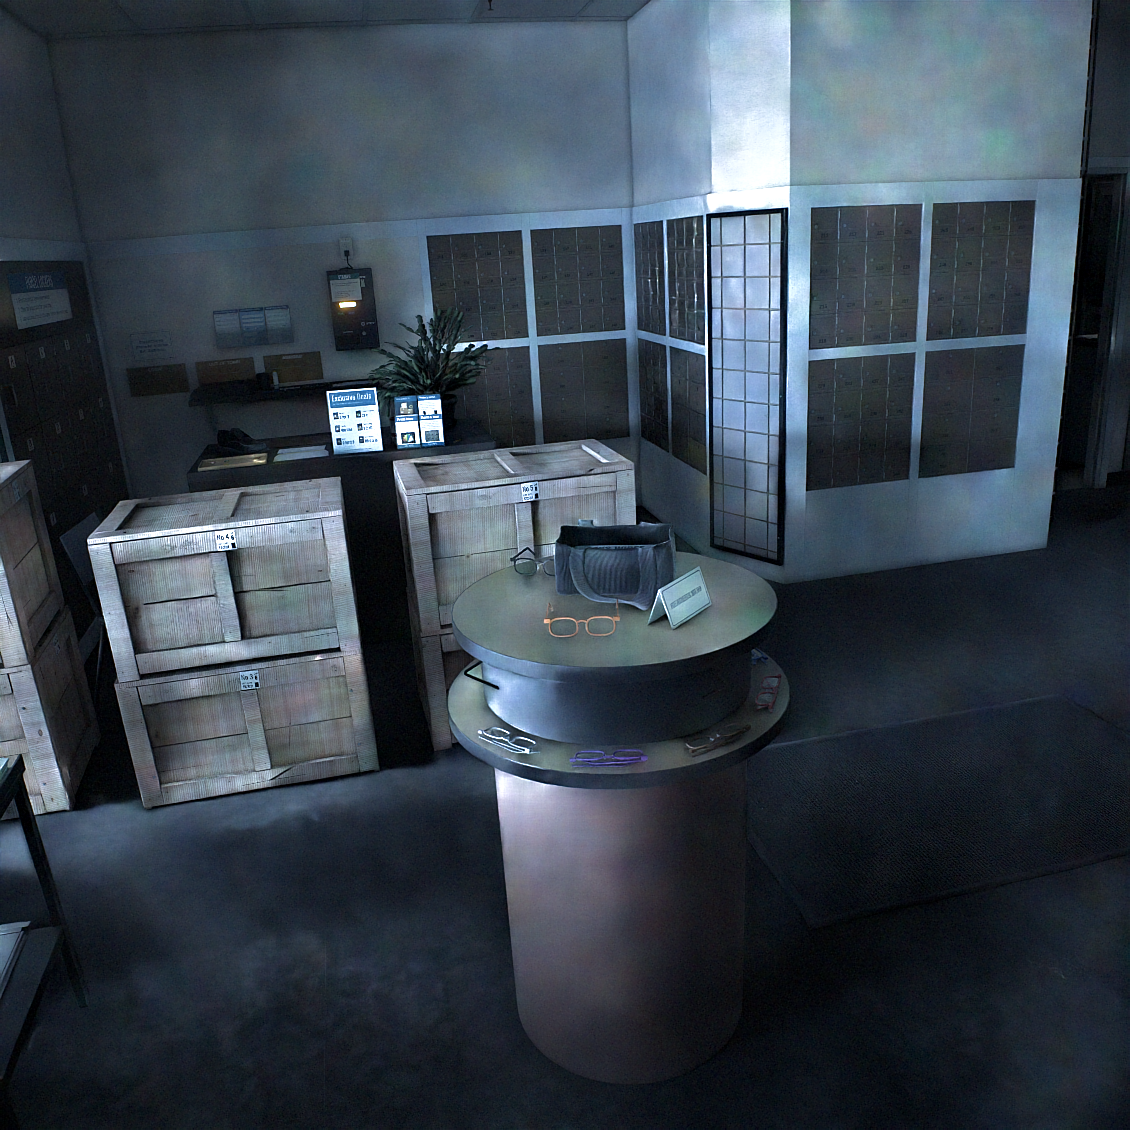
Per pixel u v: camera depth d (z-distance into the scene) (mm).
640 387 6165
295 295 5576
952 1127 1842
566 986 1963
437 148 5515
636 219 5775
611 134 5703
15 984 2017
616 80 5612
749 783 3097
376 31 5250
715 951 1968
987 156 4414
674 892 1856
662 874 1833
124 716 3020
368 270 5436
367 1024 2207
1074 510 5791
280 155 5342
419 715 3710
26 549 3174
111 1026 2228
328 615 3098
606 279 5954
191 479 4016
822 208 4305
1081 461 6471
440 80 5403
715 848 1883
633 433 6302
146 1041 2180
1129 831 2705
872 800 2956
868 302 4496
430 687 3357
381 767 3345
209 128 5217
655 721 1714
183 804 3176
